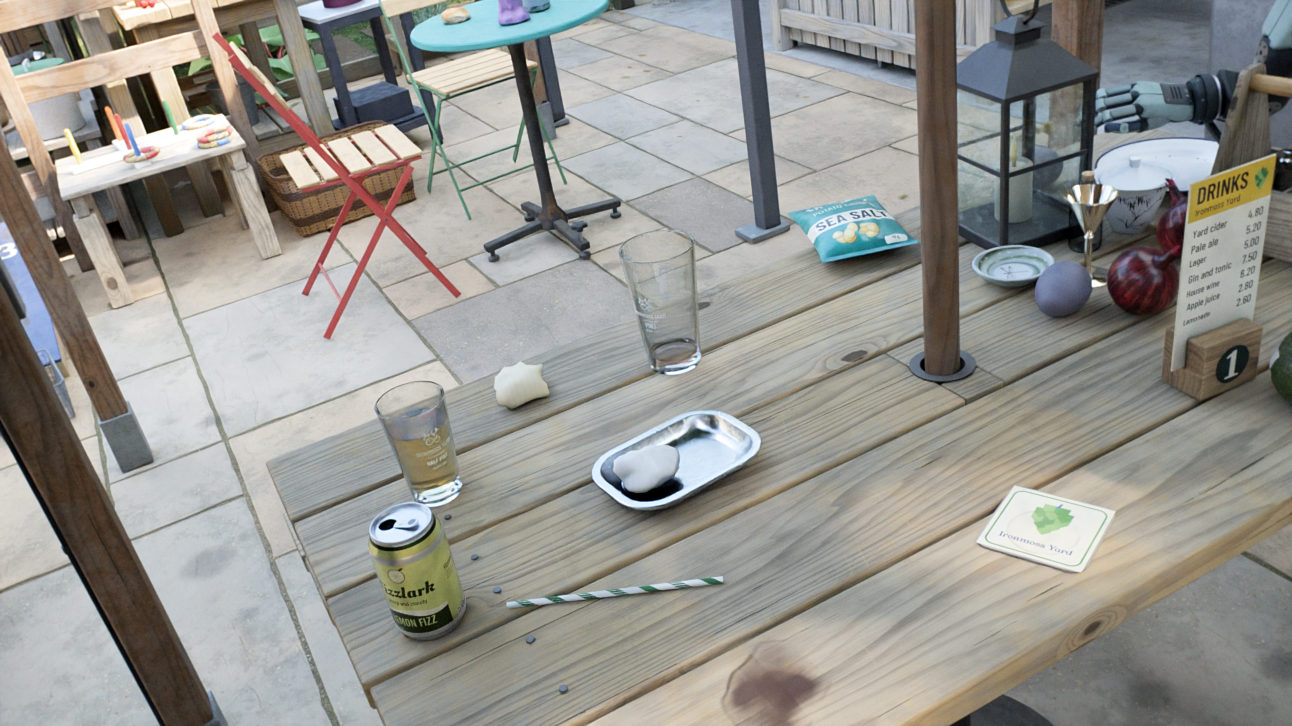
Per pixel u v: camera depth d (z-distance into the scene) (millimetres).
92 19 3891
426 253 3695
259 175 4267
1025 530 977
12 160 2442
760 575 987
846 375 1250
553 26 3059
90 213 3612
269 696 2023
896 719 826
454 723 895
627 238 3563
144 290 3861
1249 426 1054
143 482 2746
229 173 4117
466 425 1292
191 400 3084
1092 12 2066
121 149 3816
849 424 1166
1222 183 1016
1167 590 927
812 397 1222
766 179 3309
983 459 1078
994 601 913
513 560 1063
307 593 2263
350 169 3124
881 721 827
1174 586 930
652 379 1313
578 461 1190
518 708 898
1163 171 1398
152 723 2012
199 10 3951
